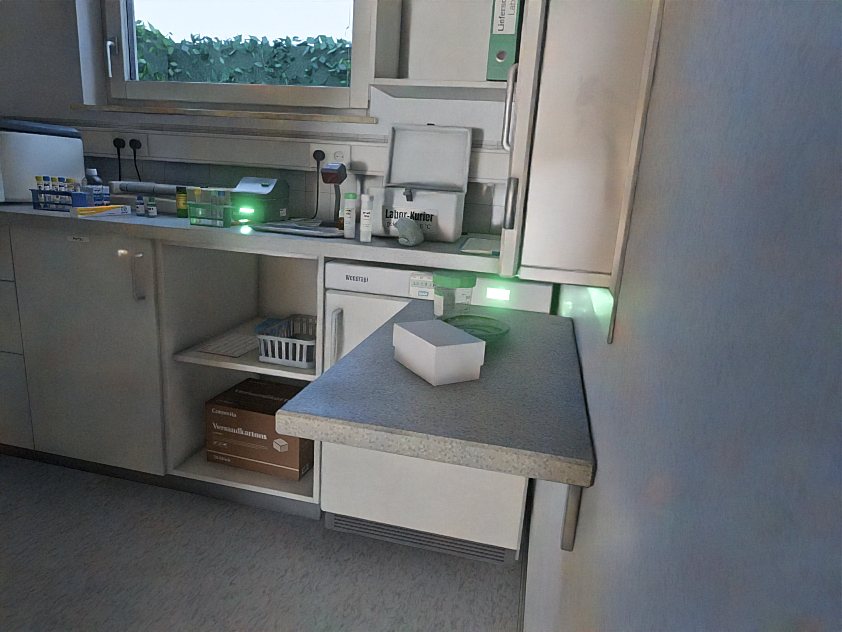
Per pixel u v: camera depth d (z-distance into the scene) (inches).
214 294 73.59
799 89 5.39
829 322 4.33
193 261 68.33
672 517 7.94
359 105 80.19
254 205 69.04
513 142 16.66
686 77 10.44
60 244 64.50
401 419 17.88
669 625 7.47
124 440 68.89
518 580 60.50
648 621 8.55
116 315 64.93
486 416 18.54
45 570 57.38
